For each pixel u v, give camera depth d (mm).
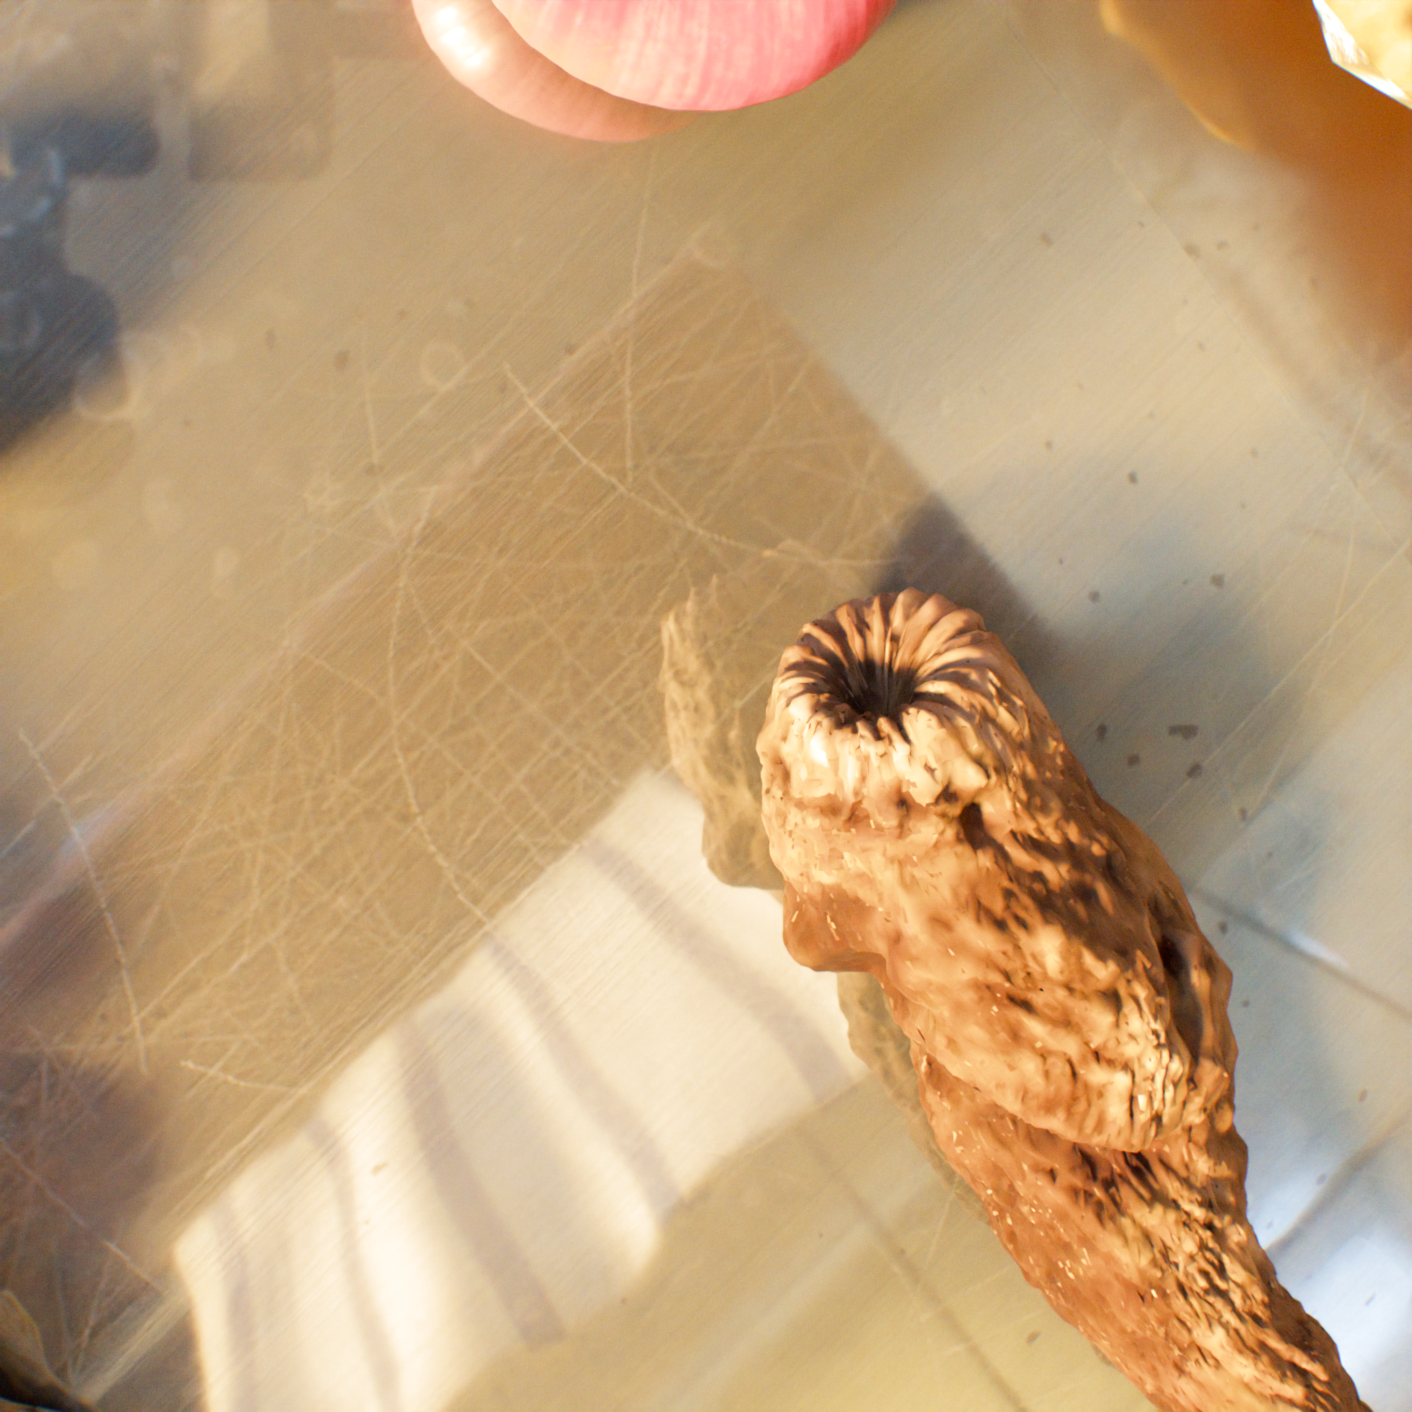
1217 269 171
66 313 144
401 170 149
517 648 160
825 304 161
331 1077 163
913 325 164
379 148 148
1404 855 191
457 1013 166
